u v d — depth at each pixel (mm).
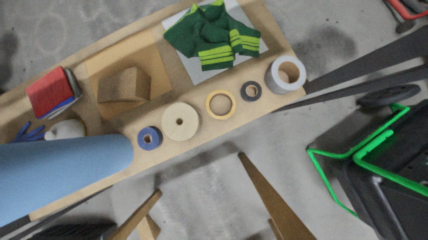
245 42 316
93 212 577
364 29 617
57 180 150
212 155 589
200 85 321
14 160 120
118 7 630
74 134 292
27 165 127
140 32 329
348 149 430
